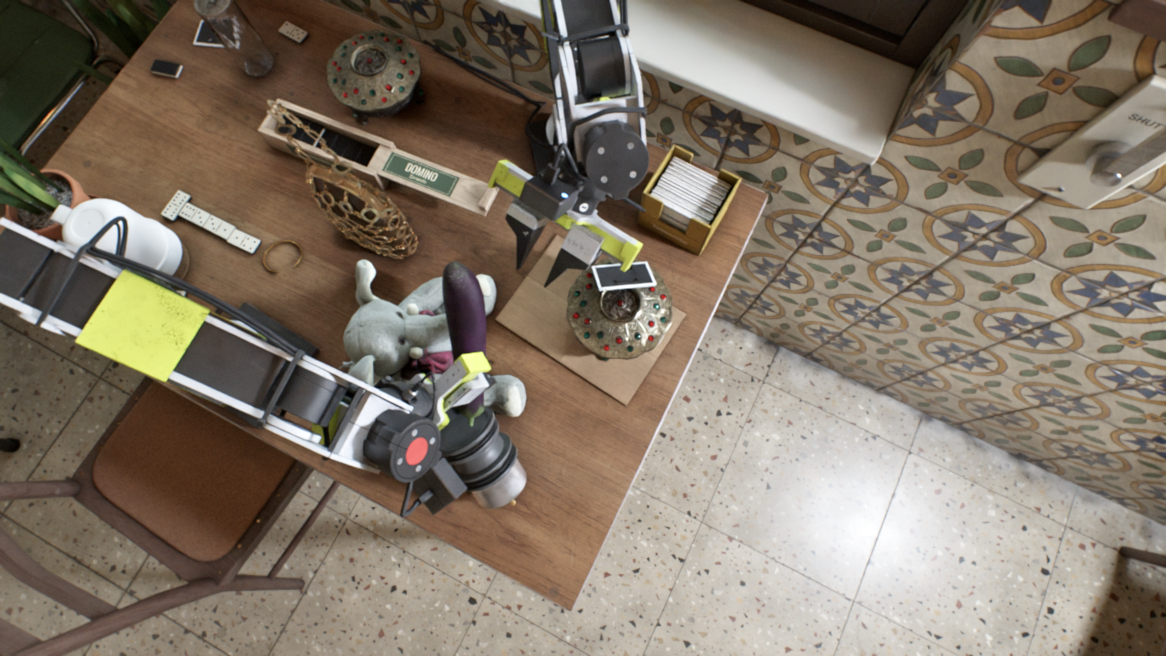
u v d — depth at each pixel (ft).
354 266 3.326
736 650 5.013
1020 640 4.987
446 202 3.413
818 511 5.278
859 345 4.869
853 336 4.778
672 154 3.162
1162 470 4.357
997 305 3.548
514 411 2.975
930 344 4.320
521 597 5.151
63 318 1.726
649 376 3.136
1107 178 2.265
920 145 2.760
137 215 2.995
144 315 1.772
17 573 3.163
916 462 5.365
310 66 3.663
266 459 3.986
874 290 4.034
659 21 3.000
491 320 3.231
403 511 2.048
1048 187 2.580
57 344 5.812
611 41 2.053
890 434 5.432
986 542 5.185
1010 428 4.916
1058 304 3.285
